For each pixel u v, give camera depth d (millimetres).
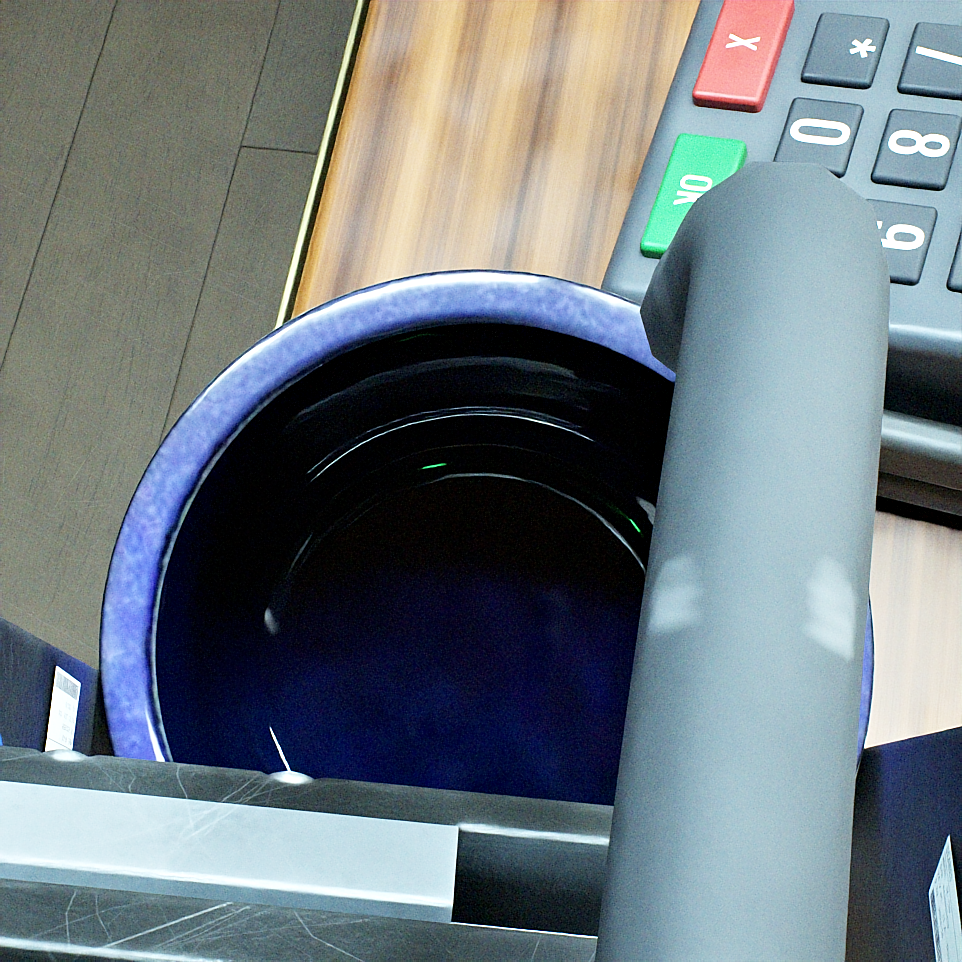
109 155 1612
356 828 151
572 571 302
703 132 400
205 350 1522
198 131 1613
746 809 64
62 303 1555
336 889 145
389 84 457
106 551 1457
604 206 437
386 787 155
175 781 154
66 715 222
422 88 456
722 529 70
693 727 66
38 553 1462
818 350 74
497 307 246
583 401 292
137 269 1561
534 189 441
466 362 277
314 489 302
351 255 438
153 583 244
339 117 463
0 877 147
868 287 77
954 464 376
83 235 1580
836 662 68
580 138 445
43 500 1481
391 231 440
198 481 245
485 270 246
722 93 399
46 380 1526
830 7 407
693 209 92
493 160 445
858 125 391
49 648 211
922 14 401
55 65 1657
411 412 299
